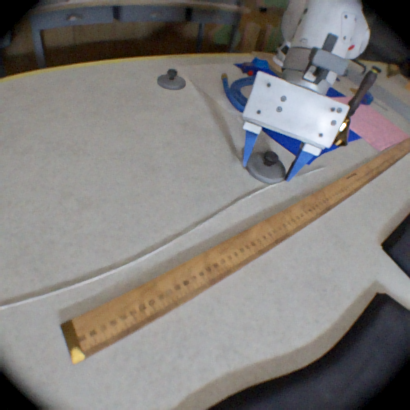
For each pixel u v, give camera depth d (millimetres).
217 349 209
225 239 288
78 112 405
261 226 303
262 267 272
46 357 178
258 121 321
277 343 220
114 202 295
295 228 311
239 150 411
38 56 1124
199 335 215
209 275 249
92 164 330
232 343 215
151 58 623
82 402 162
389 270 299
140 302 219
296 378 194
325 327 237
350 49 297
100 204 289
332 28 241
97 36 1655
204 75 598
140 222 283
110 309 210
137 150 365
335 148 479
